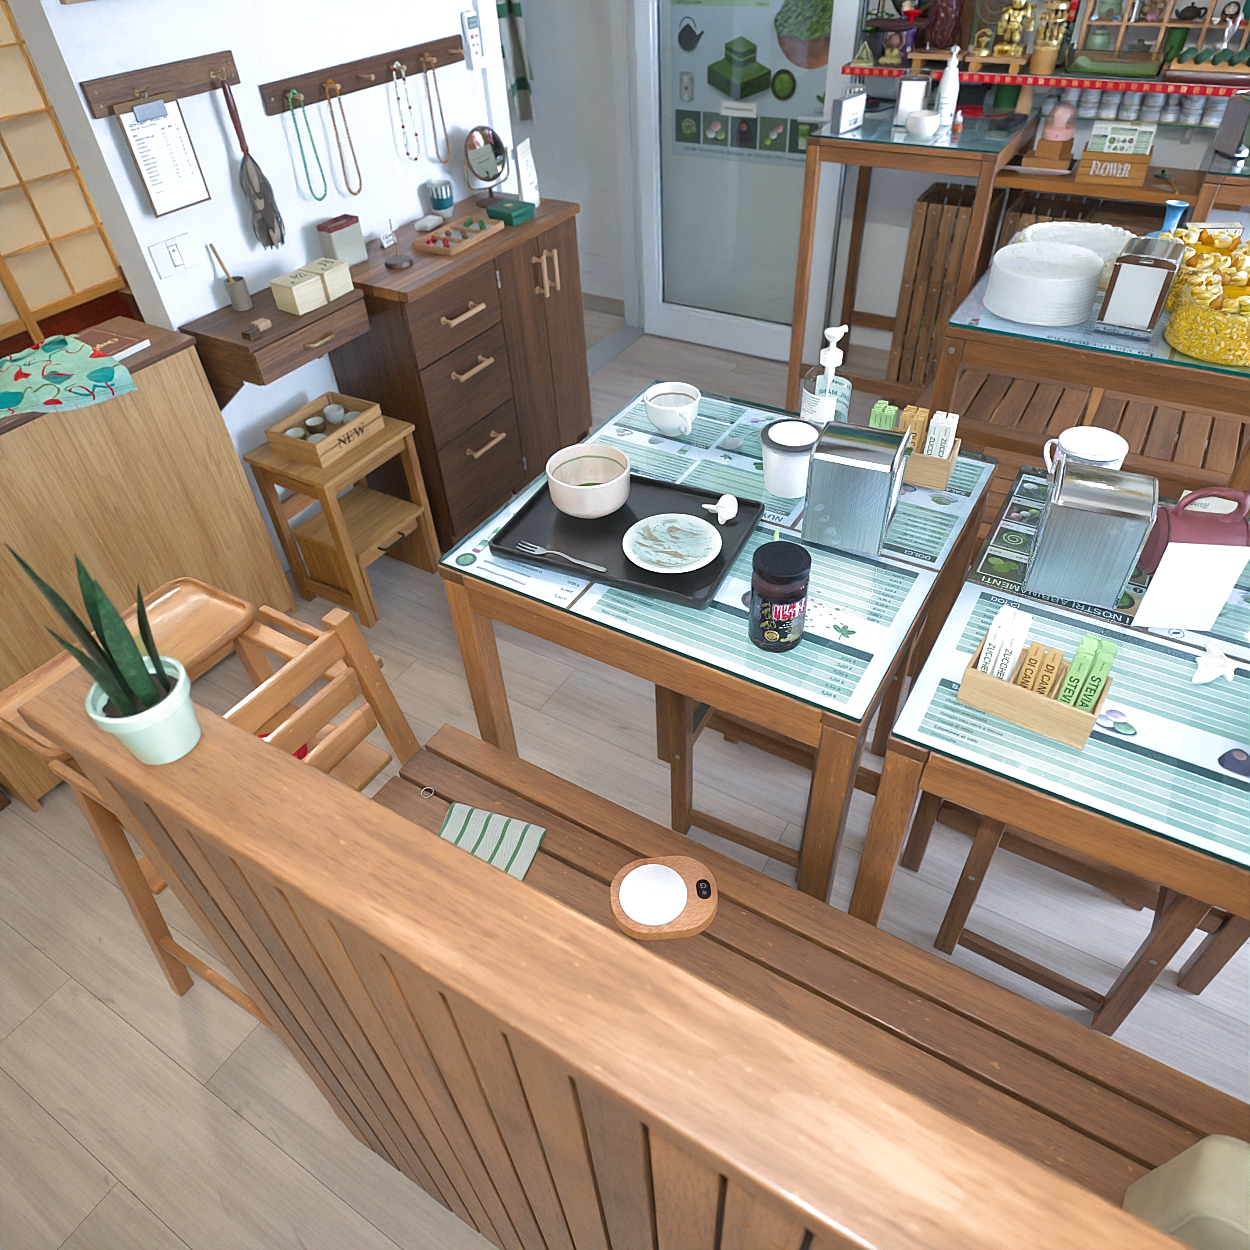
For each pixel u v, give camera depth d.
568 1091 0.652
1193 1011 1.732
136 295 2.224
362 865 0.680
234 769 0.759
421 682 2.524
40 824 2.204
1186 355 1.586
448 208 2.783
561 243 2.881
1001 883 1.961
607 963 0.612
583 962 0.613
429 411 2.590
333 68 2.360
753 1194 0.565
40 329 2.913
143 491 2.205
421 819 1.274
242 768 0.760
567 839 1.236
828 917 1.129
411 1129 1.189
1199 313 1.527
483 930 0.635
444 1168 1.250
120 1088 1.714
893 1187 0.503
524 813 1.273
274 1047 1.760
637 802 2.172
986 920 1.896
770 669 1.033
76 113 1.916
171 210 2.087
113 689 0.706
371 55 2.469
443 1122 1.019
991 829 1.547
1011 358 1.705
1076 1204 0.492
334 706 1.363
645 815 2.142
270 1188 1.572
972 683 0.944
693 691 1.089
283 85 2.252
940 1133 0.522
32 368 2.067
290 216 2.411
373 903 0.655
